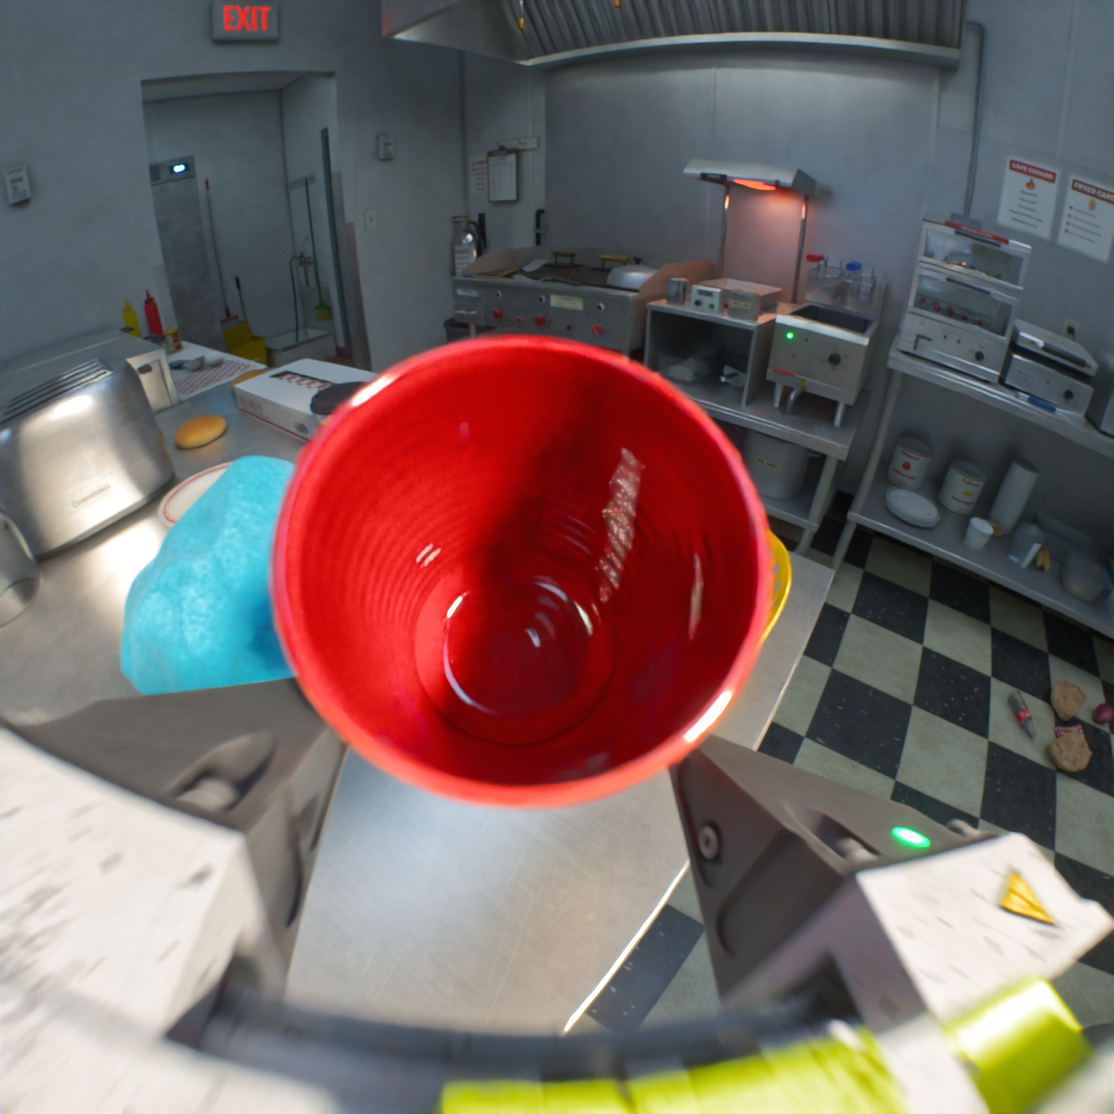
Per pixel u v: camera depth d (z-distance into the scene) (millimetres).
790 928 51
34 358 1051
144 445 539
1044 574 1293
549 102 1995
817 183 1546
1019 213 1095
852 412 1604
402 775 63
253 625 313
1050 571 1304
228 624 307
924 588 1730
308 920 213
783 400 1653
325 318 4070
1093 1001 455
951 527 1528
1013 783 1007
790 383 1479
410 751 71
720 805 78
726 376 1653
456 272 2727
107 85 953
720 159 1725
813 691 1379
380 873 243
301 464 79
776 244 1793
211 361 1110
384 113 1963
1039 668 1331
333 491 90
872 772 1134
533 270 2166
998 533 1465
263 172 3375
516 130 2197
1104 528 1326
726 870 70
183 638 287
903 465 1690
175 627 299
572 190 2217
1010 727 1163
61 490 450
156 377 856
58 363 874
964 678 1351
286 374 849
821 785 77
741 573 85
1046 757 1043
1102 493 1291
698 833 84
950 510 1601
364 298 2427
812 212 1626
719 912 67
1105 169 790
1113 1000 434
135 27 892
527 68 1943
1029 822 895
